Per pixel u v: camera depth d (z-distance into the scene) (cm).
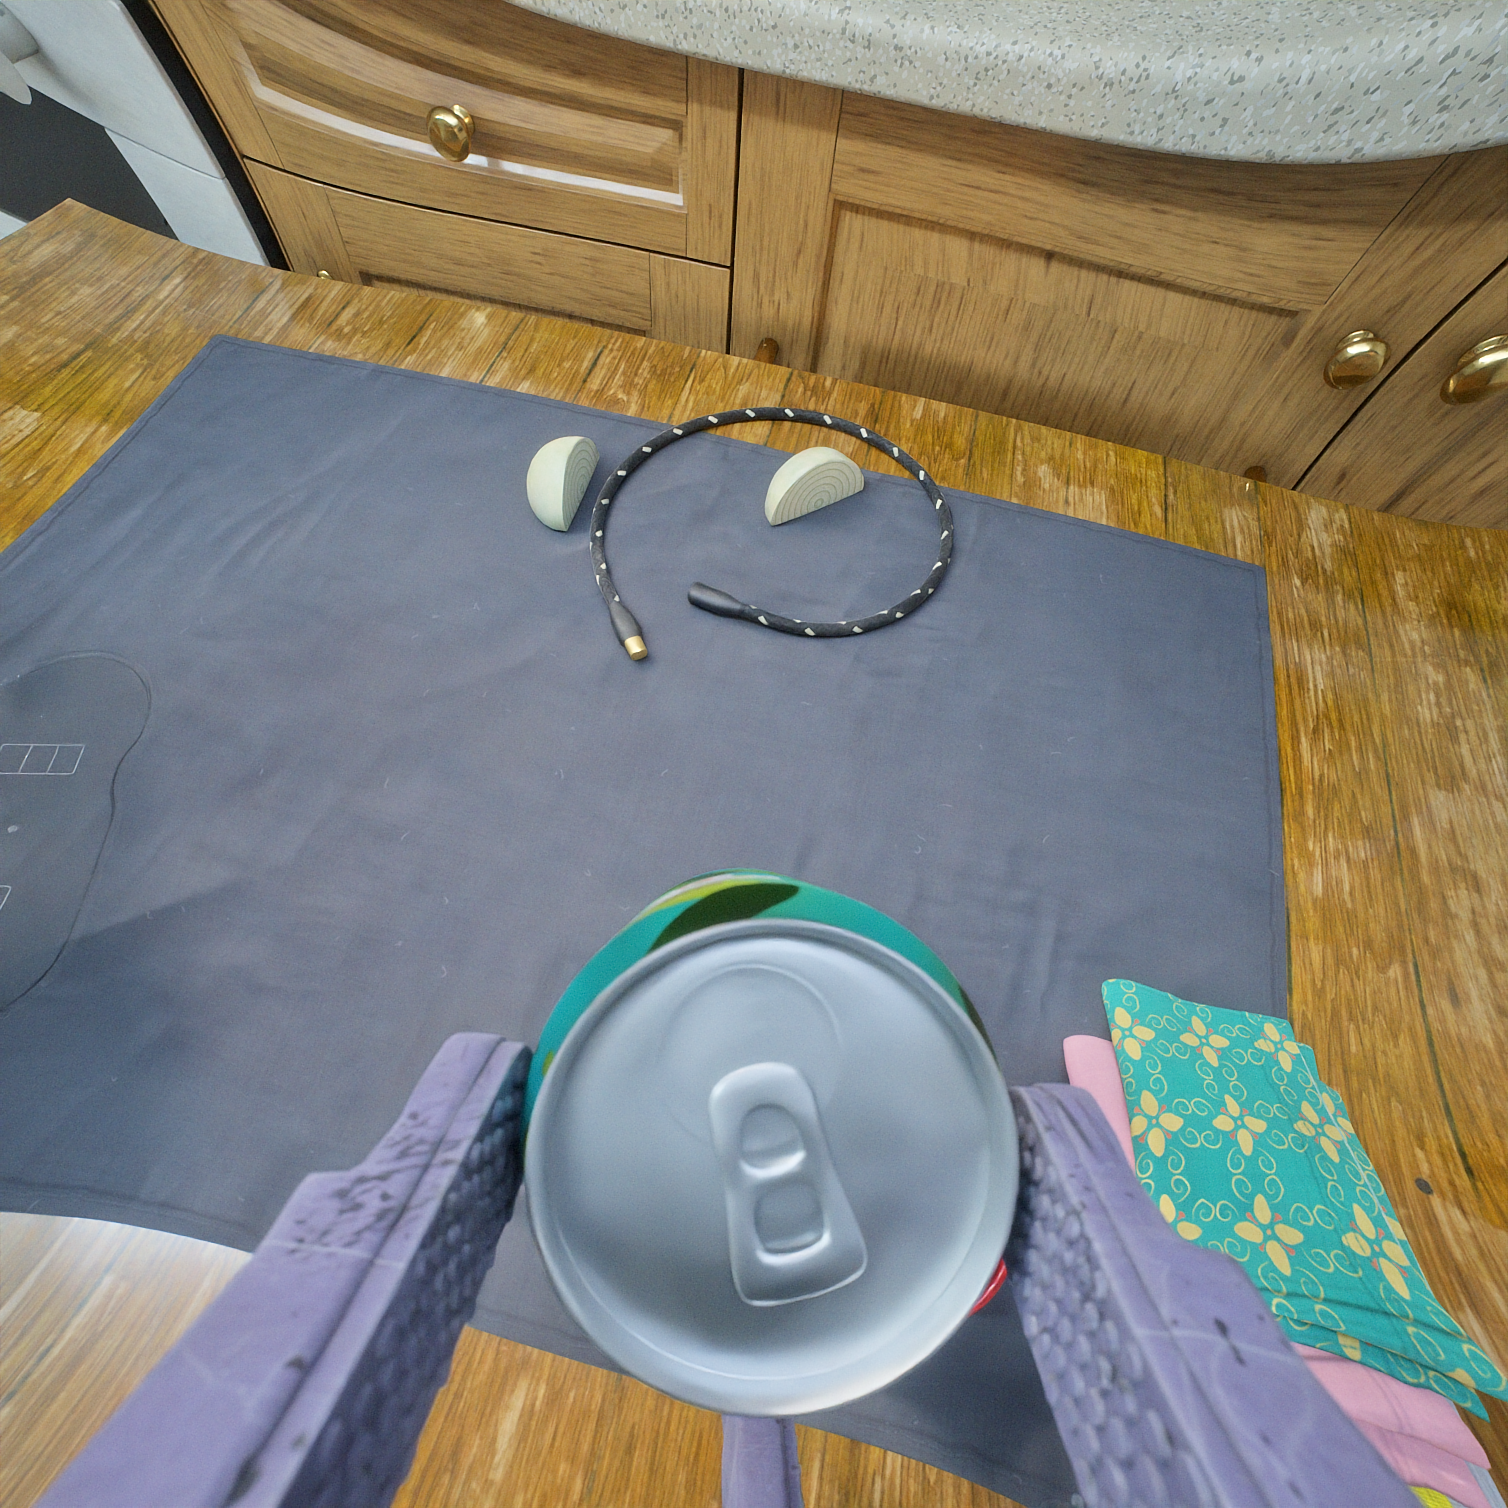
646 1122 10.3
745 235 65.0
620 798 44.2
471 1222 9.5
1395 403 61.5
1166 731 48.2
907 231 61.9
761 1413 9.6
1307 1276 31.8
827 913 11.1
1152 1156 33.9
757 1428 20.0
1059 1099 11.1
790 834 43.8
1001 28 49.5
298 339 60.6
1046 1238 9.8
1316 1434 7.0
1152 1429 7.1
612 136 61.4
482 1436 31.0
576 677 47.6
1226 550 55.6
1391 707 50.3
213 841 41.7
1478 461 64.2
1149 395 66.6
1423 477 66.2
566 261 71.1
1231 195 53.7
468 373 59.5
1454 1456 31.8
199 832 41.8
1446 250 54.4
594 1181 10.2
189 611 48.3
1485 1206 37.3
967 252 61.9
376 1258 7.7
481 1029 38.2
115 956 38.6
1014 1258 10.9
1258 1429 6.9
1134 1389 7.5
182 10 65.3
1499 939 43.3
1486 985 42.1
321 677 46.6
